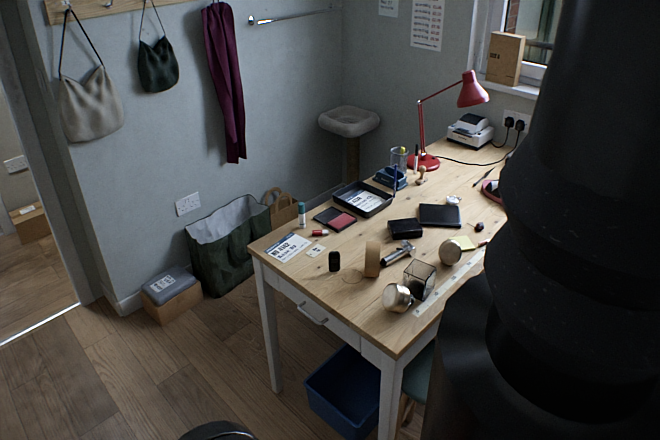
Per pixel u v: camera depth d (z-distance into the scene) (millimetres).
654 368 59
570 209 57
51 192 2116
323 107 2993
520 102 2193
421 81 2573
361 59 2839
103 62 1884
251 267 2634
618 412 69
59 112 1792
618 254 53
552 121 58
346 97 3060
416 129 2728
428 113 2621
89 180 2015
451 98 2472
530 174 63
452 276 1447
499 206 1803
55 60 1738
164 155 2260
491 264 76
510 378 77
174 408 1919
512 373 76
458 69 2374
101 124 1901
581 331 61
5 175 2928
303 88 2803
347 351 2031
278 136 2789
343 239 1628
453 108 2487
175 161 2319
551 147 59
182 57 2148
